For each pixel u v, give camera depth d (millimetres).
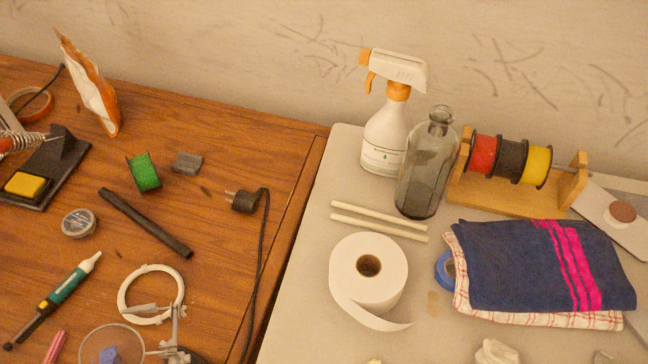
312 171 852
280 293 689
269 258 754
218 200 814
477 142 731
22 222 784
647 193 799
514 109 856
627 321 666
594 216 762
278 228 786
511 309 647
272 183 836
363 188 796
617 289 661
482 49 780
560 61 759
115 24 963
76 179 834
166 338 680
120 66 1058
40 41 1067
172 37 948
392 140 737
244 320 697
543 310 649
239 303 711
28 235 770
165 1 883
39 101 939
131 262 746
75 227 757
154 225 767
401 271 659
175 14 900
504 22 734
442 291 695
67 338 678
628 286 666
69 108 930
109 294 716
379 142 746
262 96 1008
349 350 645
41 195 791
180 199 814
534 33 734
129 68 1055
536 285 666
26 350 668
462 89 853
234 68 967
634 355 647
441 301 686
